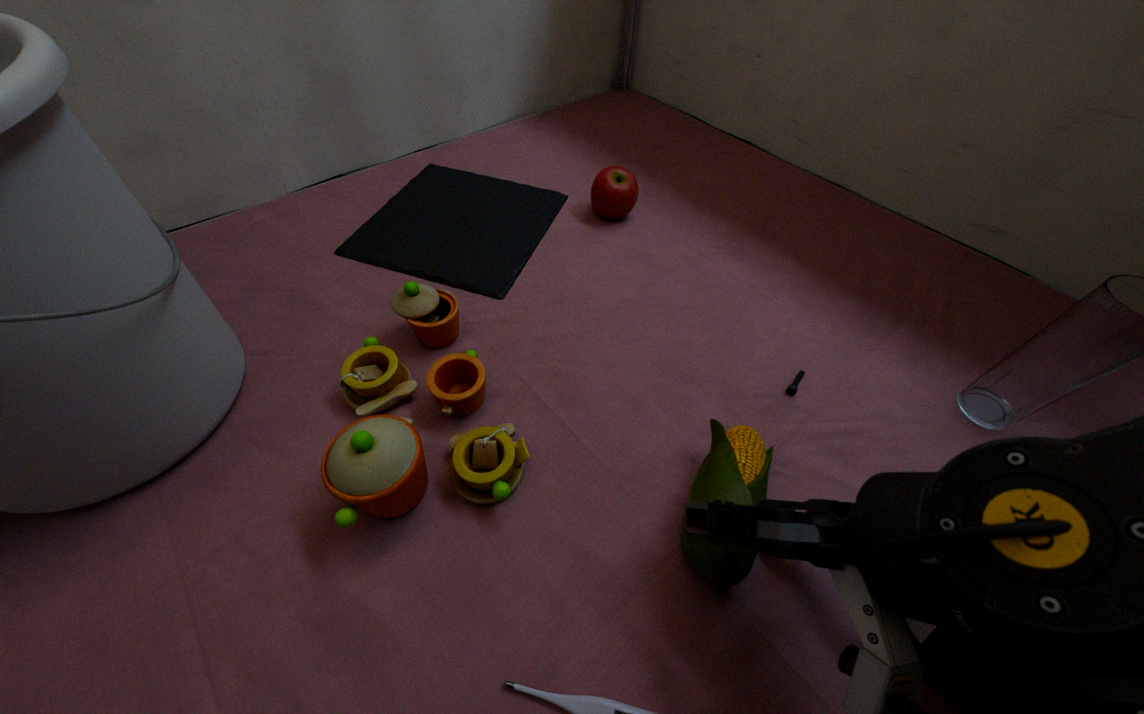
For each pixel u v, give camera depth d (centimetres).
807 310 52.9
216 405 39.3
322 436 40.7
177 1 46.3
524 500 37.6
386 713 28.6
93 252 27.4
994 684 30.1
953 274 58.0
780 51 68.0
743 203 66.9
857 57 60.7
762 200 67.5
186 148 54.2
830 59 63.1
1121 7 43.0
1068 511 12.6
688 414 43.4
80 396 29.0
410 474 31.8
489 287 52.8
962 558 14.3
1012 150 53.8
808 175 72.6
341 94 61.4
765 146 77.3
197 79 50.9
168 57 48.3
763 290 54.9
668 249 59.4
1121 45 44.1
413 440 33.1
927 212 63.7
